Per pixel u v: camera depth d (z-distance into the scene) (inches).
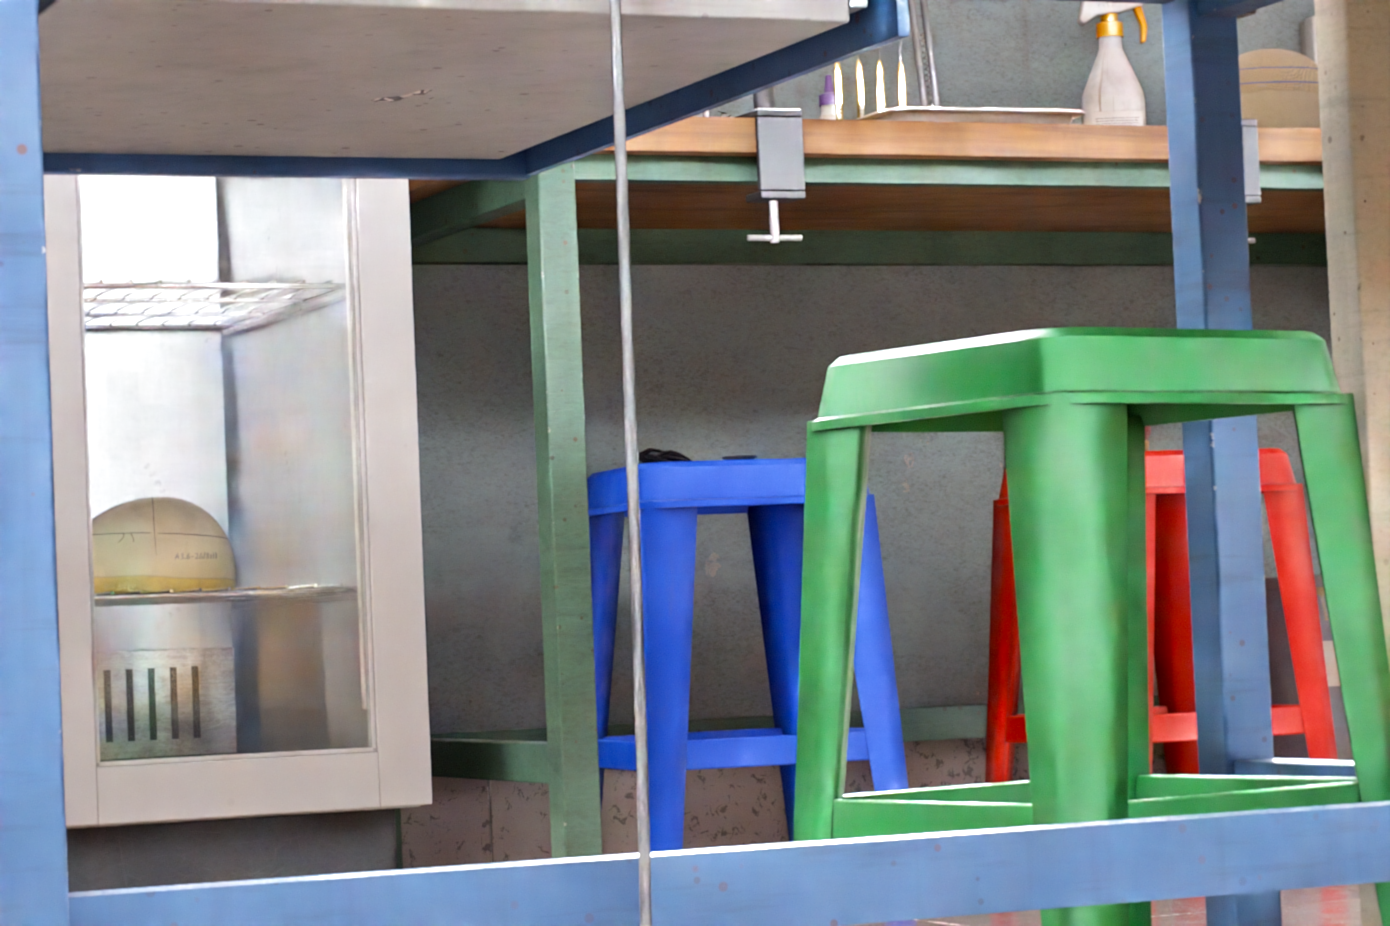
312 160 89.66
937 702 175.05
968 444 176.58
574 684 138.33
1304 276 185.02
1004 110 147.66
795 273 173.34
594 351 168.88
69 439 135.92
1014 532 84.85
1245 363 87.29
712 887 67.80
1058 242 175.90
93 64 74.22
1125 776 83.55
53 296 136.00
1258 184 150.44
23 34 63.26
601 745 148.37
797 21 72.60
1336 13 101.75
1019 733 157.25
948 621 175.55
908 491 175.10
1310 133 152.20
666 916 67.39
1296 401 87.83
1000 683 158.74
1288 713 153.84
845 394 90.29
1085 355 84.39
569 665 138.29
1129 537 95.96
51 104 79.36
